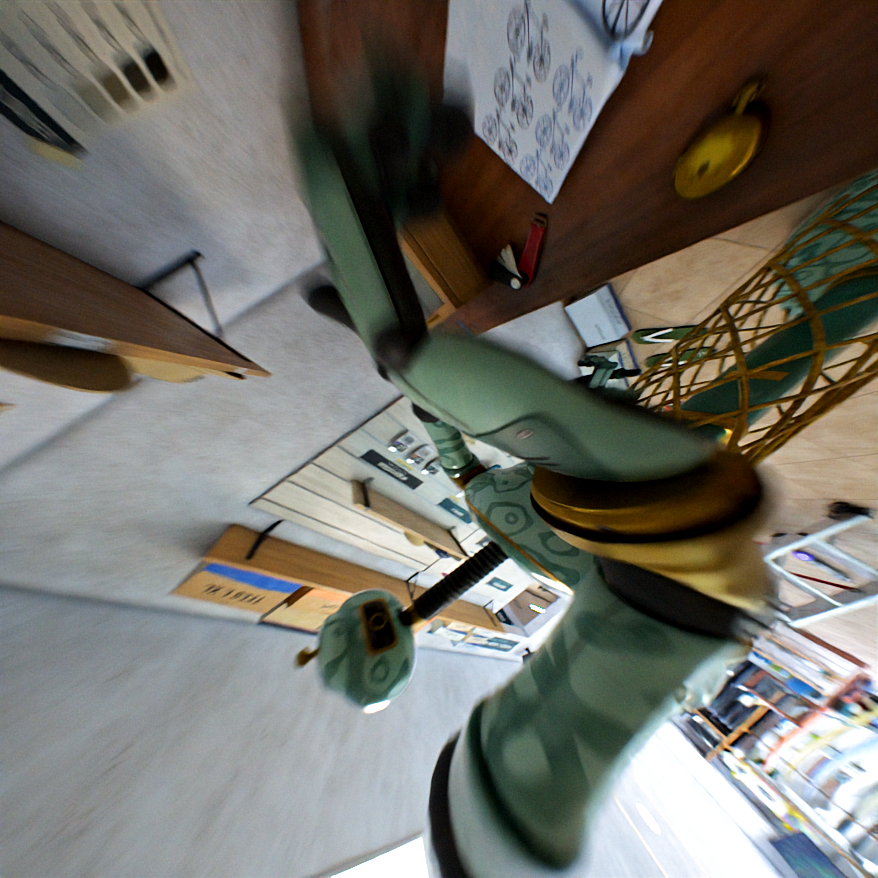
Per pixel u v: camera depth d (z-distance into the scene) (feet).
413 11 0.746
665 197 0.734
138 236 1.318
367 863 2.843
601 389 0.188
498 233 1.175
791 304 2.104
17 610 2.773
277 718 3.437
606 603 0.347
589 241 0.958
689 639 0.281
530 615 11.918
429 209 0.219
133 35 0.777
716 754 11.749
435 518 4.804
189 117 1.028
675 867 5.818
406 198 0.203
